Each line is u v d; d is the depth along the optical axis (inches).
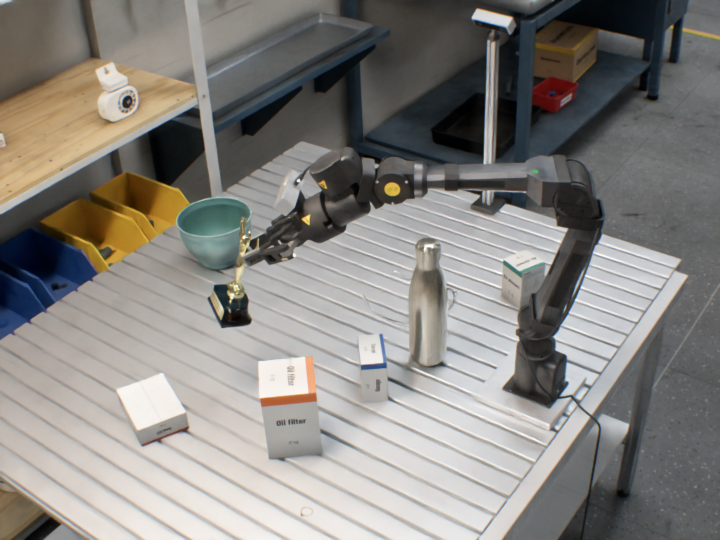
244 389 67.53
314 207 58.16
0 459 62.47
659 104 168.54
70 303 76.99
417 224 84.39
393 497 58.71
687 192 142.96
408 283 77.27
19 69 93.20
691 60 184.91
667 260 78.27
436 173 56.38
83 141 83.73
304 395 58.92
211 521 57.66
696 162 150.56
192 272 79.79
